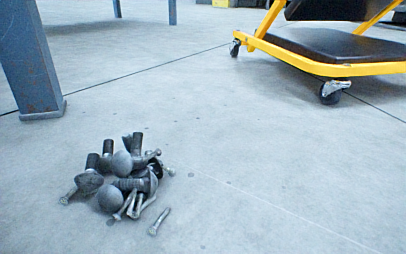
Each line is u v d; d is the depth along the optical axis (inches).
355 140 16.09
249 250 8.96
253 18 87.12
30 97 16.16
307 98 22.26
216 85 24.39
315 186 12.09
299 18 25.97
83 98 20.36
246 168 13.12
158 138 15.40
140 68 28.49
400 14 88.26
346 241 9.44
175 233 9.46
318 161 13.91
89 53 33.76
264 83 25.48
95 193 11.12
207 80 25.63
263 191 11.65
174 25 62.39
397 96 23.57
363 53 20.44
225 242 9.21
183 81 25.07
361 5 25.58
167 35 49.03
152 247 8.92
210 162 13.46
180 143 15.00
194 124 17.18
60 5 104.78
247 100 21.33
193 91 22.72
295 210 10.70
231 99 21.39
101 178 10.59
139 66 29.19
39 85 16.01
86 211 10.22
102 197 9.74
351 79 27.83
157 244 9.03
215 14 95.56
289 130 16.94
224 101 20.95
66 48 35.82
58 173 12.20
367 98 22.81
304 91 23.83
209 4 157.27
